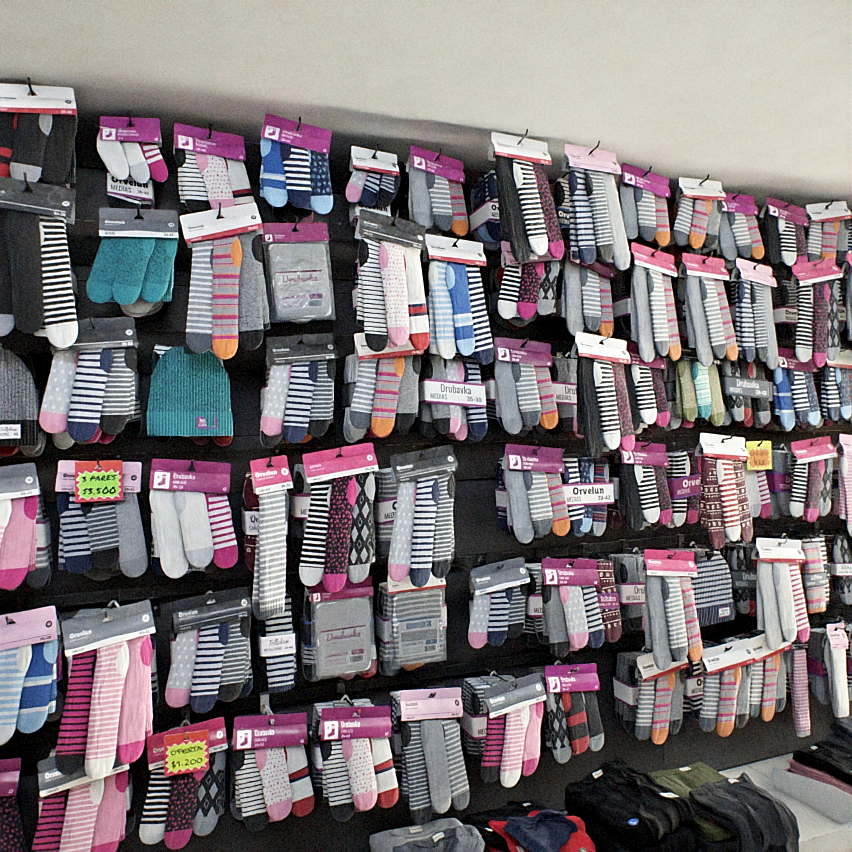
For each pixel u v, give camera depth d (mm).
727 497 2210
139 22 1404
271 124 1808
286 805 1768
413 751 1895
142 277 1672
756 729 2566
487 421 2111
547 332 2305
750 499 2399
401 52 1541
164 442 1781
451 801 1936
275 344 1822
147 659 1595
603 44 1534
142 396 1852
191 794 1711
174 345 1871
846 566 2547
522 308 2034
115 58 1531
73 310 1534
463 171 2198
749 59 1614
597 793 2007
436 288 1941
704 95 1780
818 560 2389
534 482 2033
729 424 2570
